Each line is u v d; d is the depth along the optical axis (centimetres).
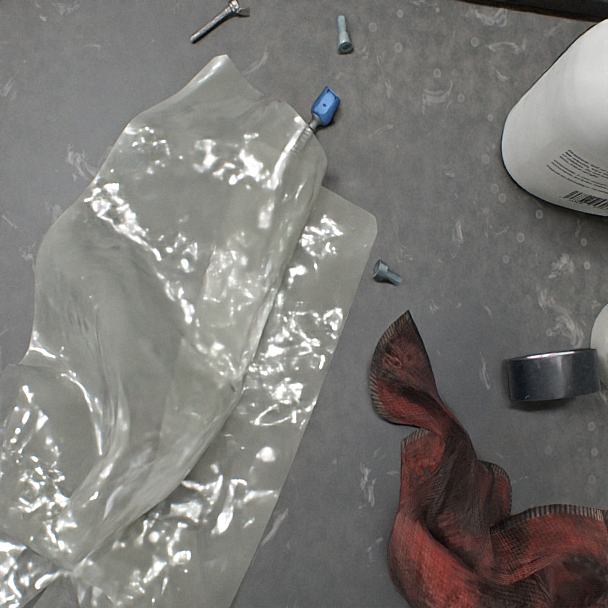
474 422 40.3
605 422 40.6
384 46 41.4
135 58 40.7
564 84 31.7
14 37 40.5
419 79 41.4
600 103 29.8
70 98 40.4
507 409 40.4
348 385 40.1
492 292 40.8
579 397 40.6
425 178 41.0
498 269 40.9
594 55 29.9
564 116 32.1
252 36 41.1
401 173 41.0
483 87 41.5
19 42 40.5
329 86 41.1
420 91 41.3
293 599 39.3
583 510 36.4
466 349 40.5
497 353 40.6
